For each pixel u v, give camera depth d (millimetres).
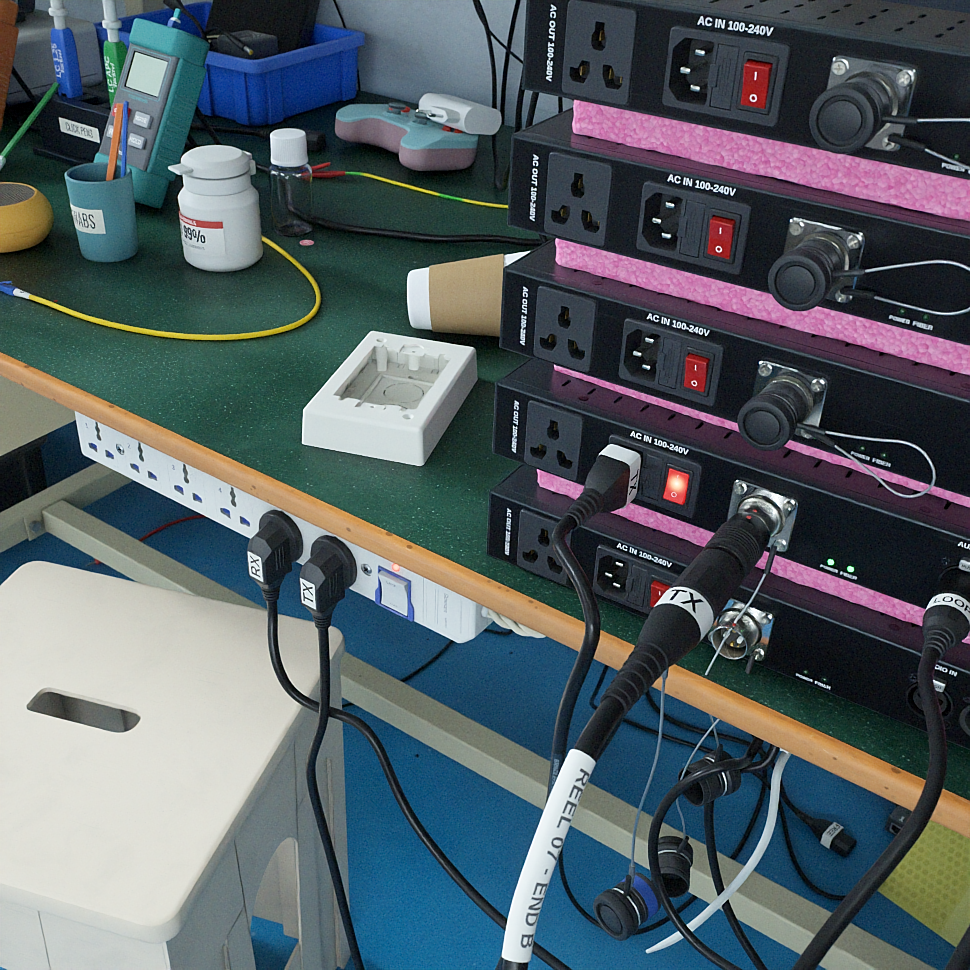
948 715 545
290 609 1706
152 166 1069
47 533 1842
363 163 1237
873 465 510
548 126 547
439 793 1424
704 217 499
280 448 752
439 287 864
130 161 1079
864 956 1119
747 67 451
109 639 974
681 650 468
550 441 605
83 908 758
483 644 1656
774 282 464
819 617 560
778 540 554
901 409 492
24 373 831
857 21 450
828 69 441
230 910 867
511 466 744
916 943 1270
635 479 575
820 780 1463
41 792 834
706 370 530
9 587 1026
